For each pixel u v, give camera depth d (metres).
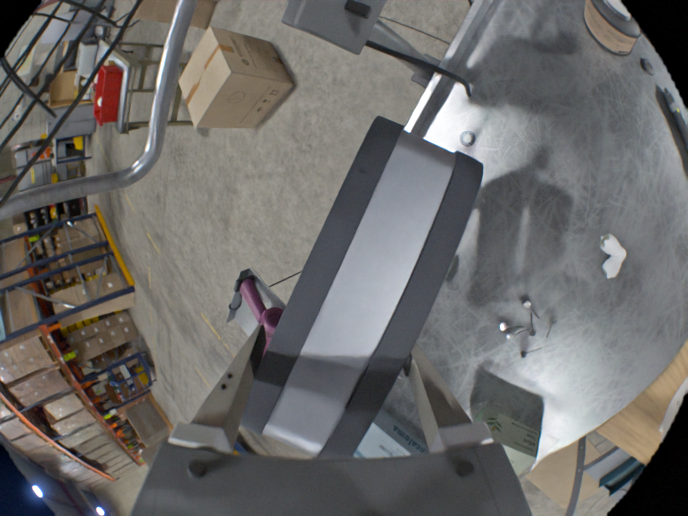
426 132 0.407
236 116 1.481
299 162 1.570
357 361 0.155
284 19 0.169
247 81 1.238
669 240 0.218
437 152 0.161
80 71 1.781
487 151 0.363
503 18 0.283
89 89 3.881
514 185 0.353
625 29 0.121
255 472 0.075
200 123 1.372
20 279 3.553
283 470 0.076
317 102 1.393
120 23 2.907
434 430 0.107
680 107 0.127
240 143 1.825
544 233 0.343
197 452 0.079
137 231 3.670
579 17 0.211
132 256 4.180
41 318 3.756
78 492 7.122
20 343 2.876
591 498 0.850
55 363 3.875
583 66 0.242
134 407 7.061
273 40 1.437
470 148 0.376
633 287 0.270
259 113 1.564
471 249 0.415
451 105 0.373
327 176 1.486
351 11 0.181
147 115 2.657
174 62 0.148
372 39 0.257
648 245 0.246
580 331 0.334
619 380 0.294
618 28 0.131
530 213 0.349
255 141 1.735
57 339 4.716
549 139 0.306
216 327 2.783
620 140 0.243
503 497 0.060
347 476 0.075
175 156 2.425
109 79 1.229
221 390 0.123
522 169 0.340
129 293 4.849
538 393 0.391
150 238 3.359
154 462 0.072
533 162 0.329
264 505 0.064
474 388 0.466
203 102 1.290
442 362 0.494
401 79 1.113
